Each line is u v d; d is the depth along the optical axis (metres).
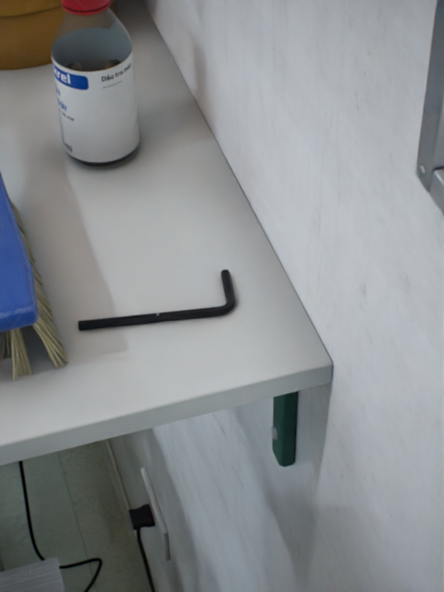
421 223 0.514
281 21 0.638
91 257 0.756
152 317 0.710
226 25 0.747
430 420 0.558
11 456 0.658
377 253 0.576
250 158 0.765
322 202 0.641
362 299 0.613
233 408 1.003
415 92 0.488
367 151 0.557
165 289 0.734
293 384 0.690
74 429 0.658
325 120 0.605
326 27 0.573
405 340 0.566
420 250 0.522
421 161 0.475
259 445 0.937
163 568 1.802
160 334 0.706
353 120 0.566
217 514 1.207
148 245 0.763
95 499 2.209
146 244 0.764
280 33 0.644
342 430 0.703
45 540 2.146
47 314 0.700
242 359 0.691
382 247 0.567
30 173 0.818
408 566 0.640
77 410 0.665
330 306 0.670
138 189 0.803
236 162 0.802
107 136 0.796
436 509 0.577
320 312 0.691
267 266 0.747
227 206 0.789
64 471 2.256
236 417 1.000
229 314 0.717
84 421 0.659
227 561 1.213
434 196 0.471
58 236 0.771
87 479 2.242
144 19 0.957
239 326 0.710
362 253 0.597
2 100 0.880
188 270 0.745
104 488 2.226
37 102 0.878
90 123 0.788
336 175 0.608
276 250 0.754
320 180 0.635
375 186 0.557
